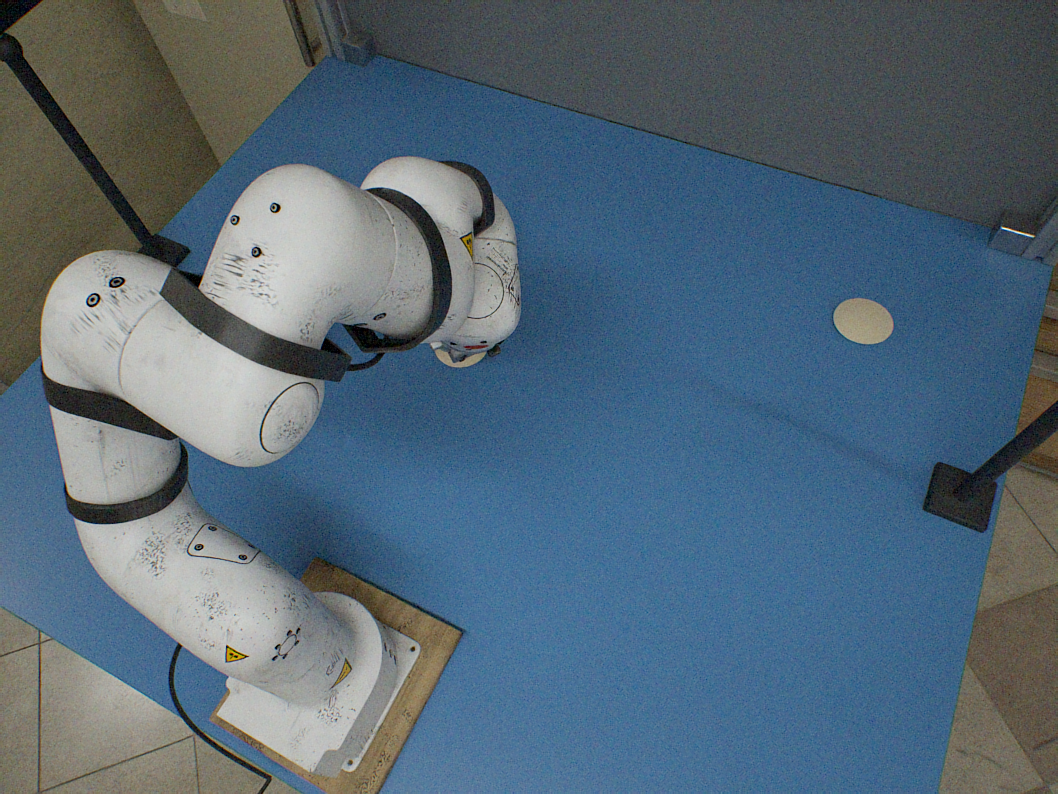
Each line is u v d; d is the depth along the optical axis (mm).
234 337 364
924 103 897
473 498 840
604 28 1013
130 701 1537
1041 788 1366
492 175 1093
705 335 930
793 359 905
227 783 1450
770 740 700
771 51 931
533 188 1074
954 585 761
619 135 1117
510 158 1108
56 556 837
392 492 850
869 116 941
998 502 801
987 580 1552
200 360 371
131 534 517
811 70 927
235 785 1447
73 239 1759
